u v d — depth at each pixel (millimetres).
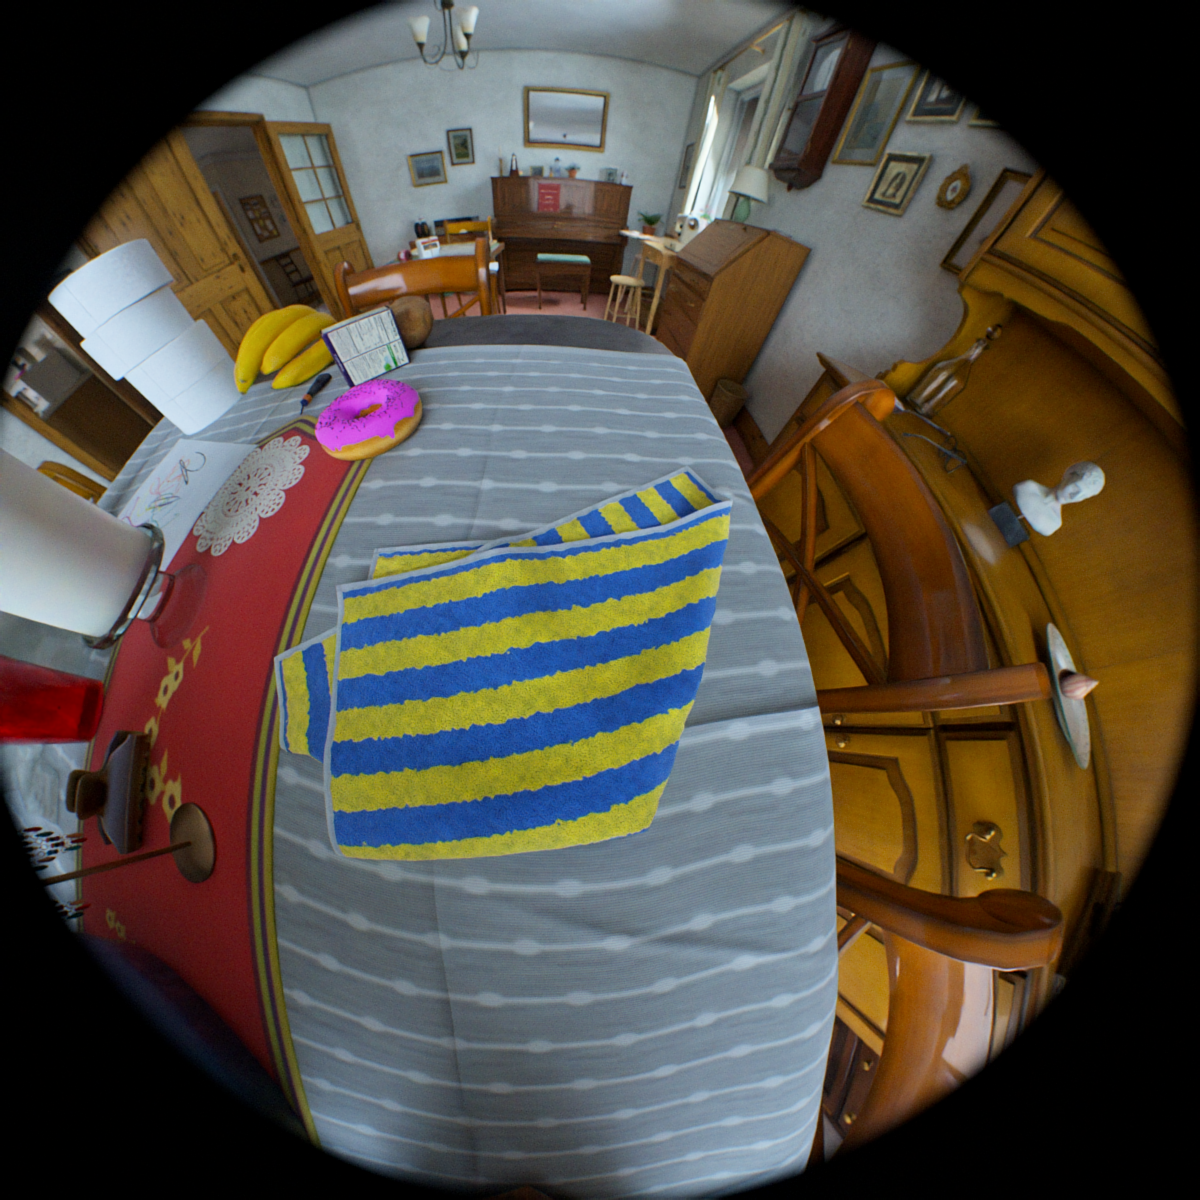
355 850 87
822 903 91
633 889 106
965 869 171
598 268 2271
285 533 163
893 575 221
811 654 622
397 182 1264
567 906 100
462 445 213
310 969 58
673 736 131
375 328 212
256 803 92
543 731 127
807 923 86
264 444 202
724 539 180
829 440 295
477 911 93
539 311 2157
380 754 112
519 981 78
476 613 150
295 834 92
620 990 79
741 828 118
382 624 142
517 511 190
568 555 175
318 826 97
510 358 283
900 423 387
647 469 220
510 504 192
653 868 111
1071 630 202
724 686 152
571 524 187
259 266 1620
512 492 196
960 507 297
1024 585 256
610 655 151
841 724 506
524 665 139
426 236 1730
